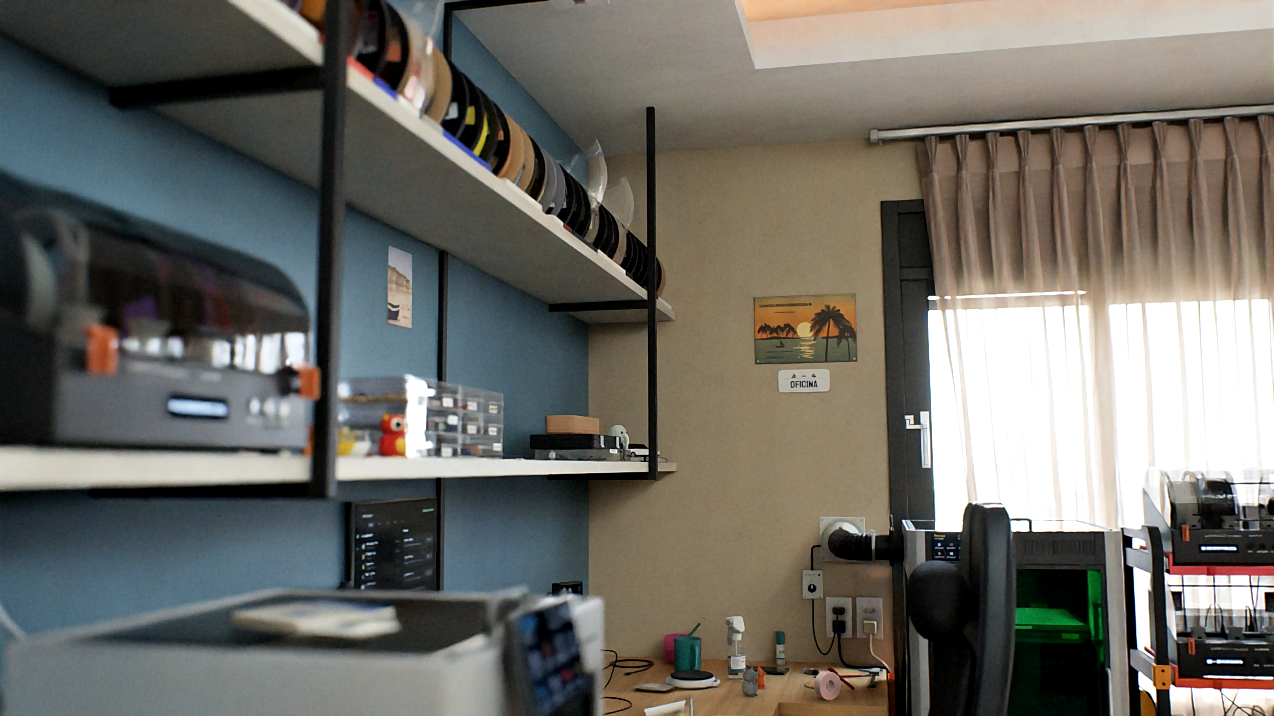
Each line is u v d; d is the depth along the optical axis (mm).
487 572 2493
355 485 1873
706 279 3377
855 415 3231
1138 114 3061
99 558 1245
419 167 1641
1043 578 2921
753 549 3256
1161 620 2504
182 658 774
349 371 1864
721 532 3283
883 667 3063
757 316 3324
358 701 740
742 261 3358
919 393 3218
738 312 3344
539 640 826
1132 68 2731
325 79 1217
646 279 3152
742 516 3274
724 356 3339
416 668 733
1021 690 2902
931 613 1822
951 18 2799
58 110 1200
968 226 3116
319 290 1190
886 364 3215
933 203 3153
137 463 895
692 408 3344
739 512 3277
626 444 2914
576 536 3238
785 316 3305
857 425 3227
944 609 1818
